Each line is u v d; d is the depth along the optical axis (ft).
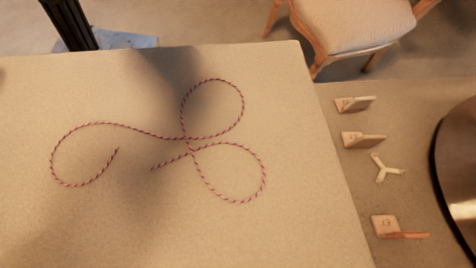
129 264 0.959
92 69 1.375
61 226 1.027
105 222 1.028
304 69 1.328
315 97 1.252
